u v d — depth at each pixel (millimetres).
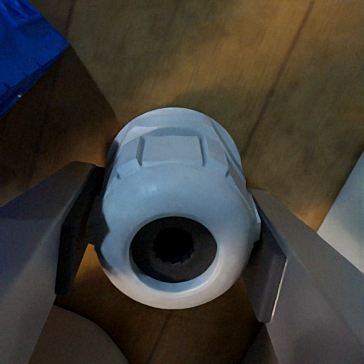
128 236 61
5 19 68
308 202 102
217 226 61
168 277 67
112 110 92
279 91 91
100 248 64
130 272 64
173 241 72
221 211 60
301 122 94
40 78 89
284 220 74
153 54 88
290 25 86
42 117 93
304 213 104
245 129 95
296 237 67
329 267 57
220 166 64
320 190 101
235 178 68
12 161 97
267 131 95
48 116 93
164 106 92
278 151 97
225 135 84
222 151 69
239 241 63
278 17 85
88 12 84
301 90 91
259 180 100
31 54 67
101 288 112
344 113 94
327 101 92
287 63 89
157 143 69
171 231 82
